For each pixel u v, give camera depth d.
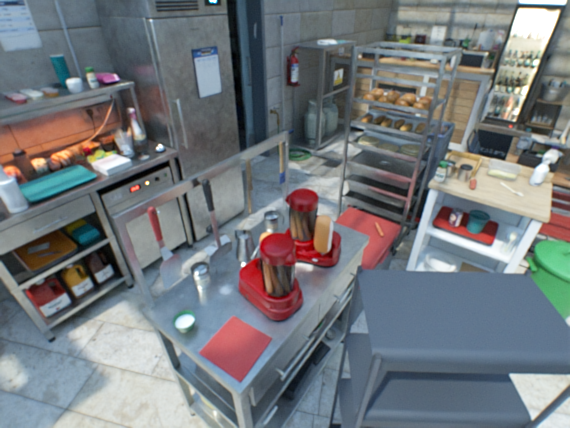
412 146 2.312
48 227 1.713
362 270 0.877
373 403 0.866
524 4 4.273
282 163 1.456
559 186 2.218
